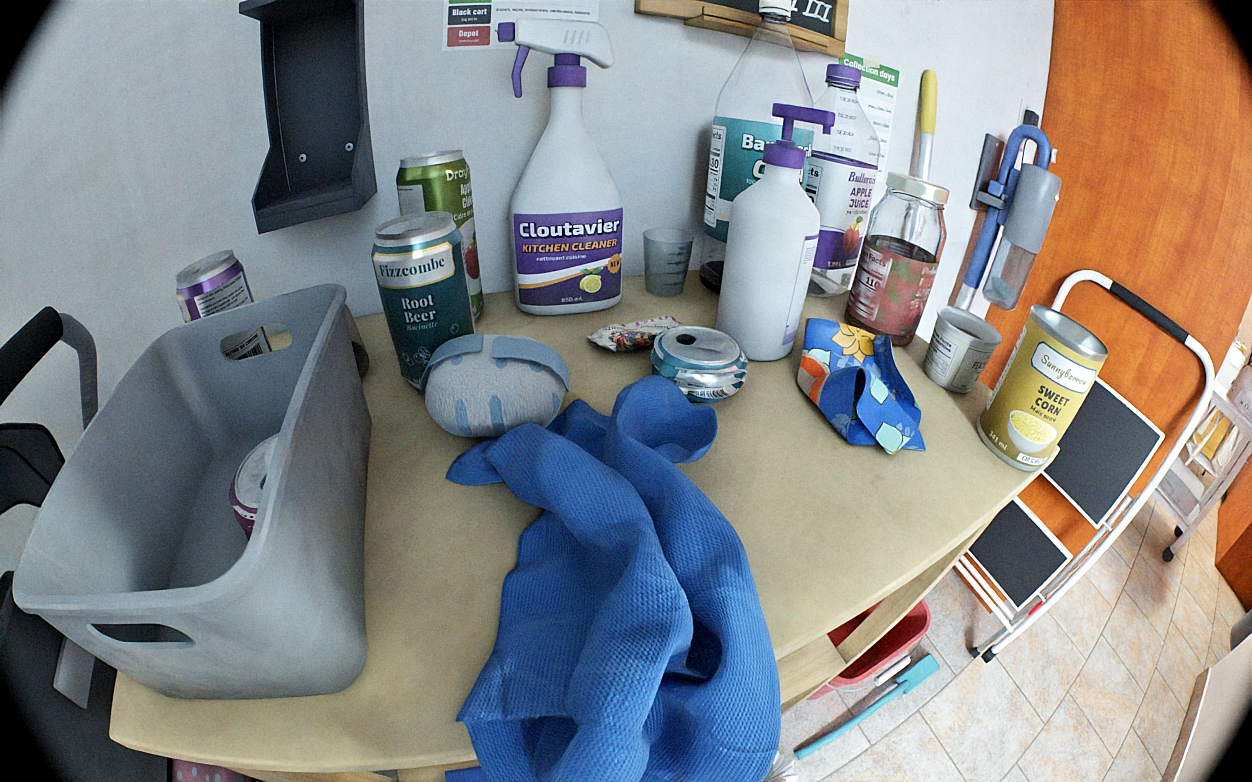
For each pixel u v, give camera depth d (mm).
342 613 137
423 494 231
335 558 148
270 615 92
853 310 410
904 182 320
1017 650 820
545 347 265
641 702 110
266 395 240
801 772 680
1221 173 216
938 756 641
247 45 218
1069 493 643
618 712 107
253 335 268
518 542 205
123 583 103
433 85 324
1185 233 348
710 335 322
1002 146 593
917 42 436
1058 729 575
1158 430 451
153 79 177
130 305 278
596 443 261
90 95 133
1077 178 570
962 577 1052
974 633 900
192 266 231
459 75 328
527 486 197
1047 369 219
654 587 145
